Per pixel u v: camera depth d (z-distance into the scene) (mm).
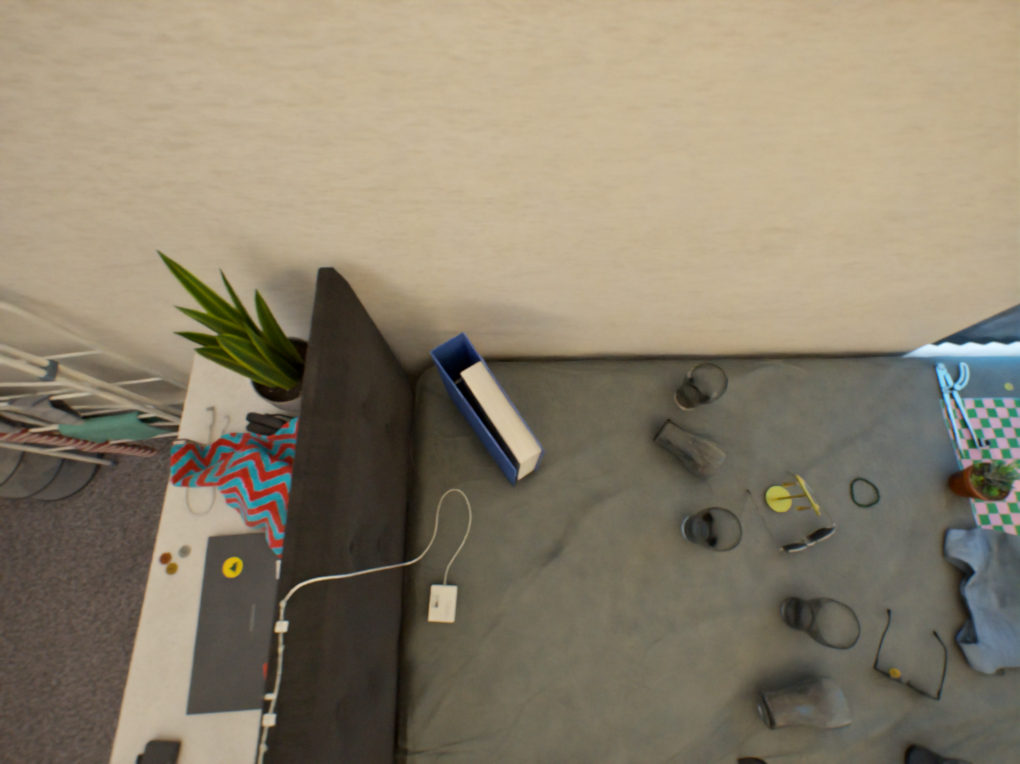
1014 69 537
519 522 1163
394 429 1122
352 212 758
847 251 884
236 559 1002
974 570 1097
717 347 1334
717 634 1087
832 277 974
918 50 514
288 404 995
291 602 677
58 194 709
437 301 1049
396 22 479
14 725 1574
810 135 623
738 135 621
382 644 969
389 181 693
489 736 1024
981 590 1108
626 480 1192
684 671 1064
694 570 1130
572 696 1049
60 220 767
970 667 1069
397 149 636
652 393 1266
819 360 1323
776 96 566
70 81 535
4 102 560
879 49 513
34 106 565
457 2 462
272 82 540
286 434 1049
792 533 1157
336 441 772
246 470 991
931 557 1141
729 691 1052
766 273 955
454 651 1075
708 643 1082
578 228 806
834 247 870
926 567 1134
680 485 1192
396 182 695
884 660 1072
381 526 981
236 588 985
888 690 1054
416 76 535
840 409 1252
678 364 1308
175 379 1535
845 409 1253
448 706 1042
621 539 1152
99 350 1179
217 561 1001
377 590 935
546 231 812
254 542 1013
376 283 971
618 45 504
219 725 926
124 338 1218
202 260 882
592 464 1207
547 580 1116
